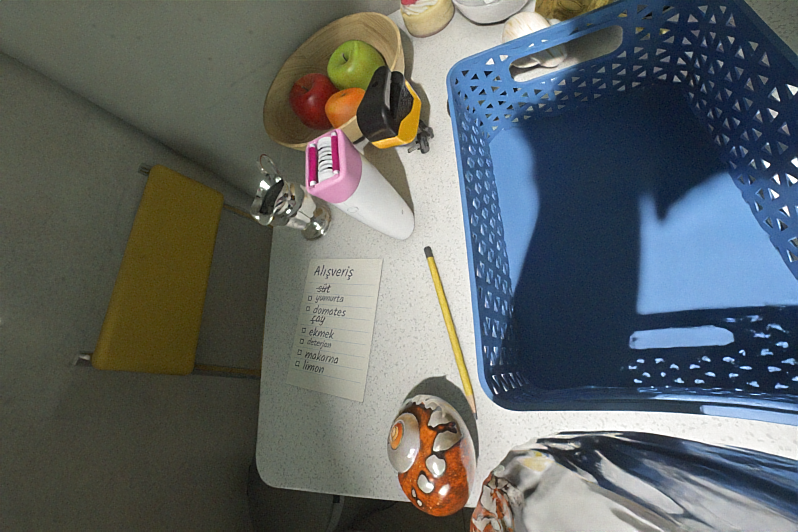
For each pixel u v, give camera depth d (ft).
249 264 3.463
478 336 0.705
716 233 0.838
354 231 1.467
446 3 1.644
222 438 2.648
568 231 1.029
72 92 2.411
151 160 2.838
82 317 2.101
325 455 1.128
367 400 1.141
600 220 0.994
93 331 2.130
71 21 1.974
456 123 0.959
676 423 0.753
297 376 1.309
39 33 2.029
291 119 1.854
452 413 0.887
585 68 1.029
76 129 2.373
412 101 1.268
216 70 2.360
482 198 1.002
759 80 0.701
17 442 1.739
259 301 3.431
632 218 0.951
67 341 2.002
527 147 1.210
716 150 0.904
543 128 1.207
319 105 1.622
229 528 2.480
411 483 0.818
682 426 0.747
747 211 0.826
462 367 1.021
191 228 2.339
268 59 2.312
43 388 1.859
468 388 0.987
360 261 1.386
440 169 1.382
